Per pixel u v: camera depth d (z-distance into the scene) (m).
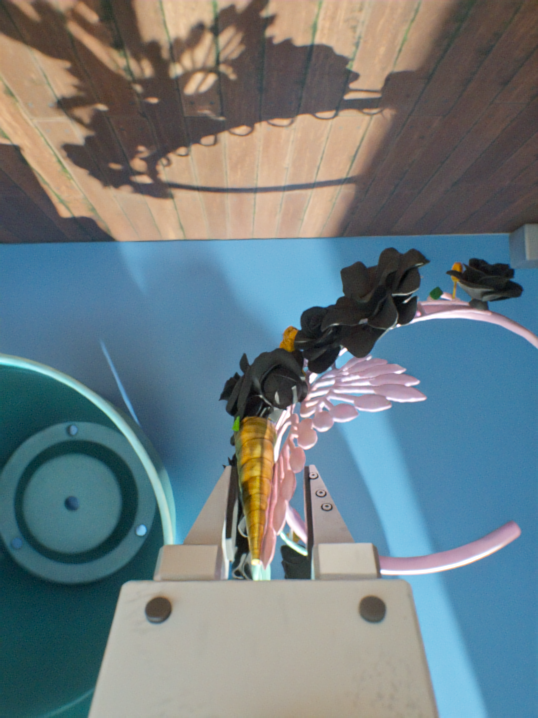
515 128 0.277
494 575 0.424
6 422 0.376
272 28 0.199
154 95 0.238
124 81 0.228
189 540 0.161
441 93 0.244
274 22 0.196
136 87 0.232
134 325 0.428
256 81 0.231
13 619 0.359
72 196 0.343
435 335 0.437
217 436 0.424
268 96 0.242
